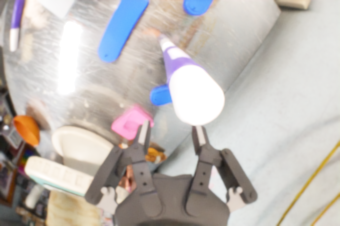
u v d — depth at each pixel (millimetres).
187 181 80
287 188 94
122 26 126
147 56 172
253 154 170
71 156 225
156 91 208
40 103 170
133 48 159
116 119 247
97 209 188
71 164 216
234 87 253
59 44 115
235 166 88
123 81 193
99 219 177
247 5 120
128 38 147
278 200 97
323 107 74
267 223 89
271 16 127
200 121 55
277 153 131
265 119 168
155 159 332
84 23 111
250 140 184
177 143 341
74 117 221
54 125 223
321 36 59
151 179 74
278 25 147
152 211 54
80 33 119
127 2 104
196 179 76
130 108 234
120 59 166
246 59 193
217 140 258
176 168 369
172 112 258
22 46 72
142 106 235
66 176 130
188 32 154
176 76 59
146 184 74
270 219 90
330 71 59
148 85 207
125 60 169
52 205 110
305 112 102
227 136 236
